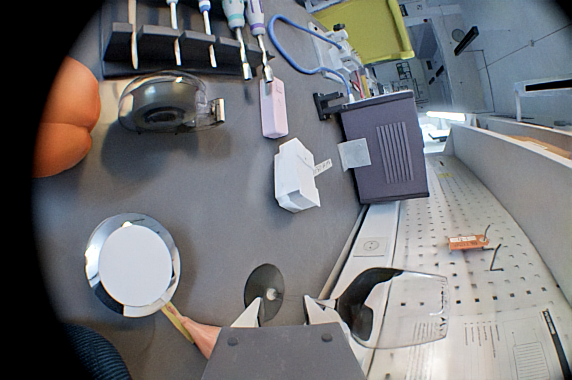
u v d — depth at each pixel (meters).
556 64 1.058
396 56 1.726
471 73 3.507
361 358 0.238
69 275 0.061
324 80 0.536
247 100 0.259
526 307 0.222
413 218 0.645
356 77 0.948
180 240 0.160
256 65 0.258
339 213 0.531
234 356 0.071
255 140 0.273
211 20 0.178
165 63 0.135
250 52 0.208
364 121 0.549
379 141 0.554
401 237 0.567
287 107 0.354
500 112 2.961
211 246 0.193
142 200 0.129
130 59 0.100
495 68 2.568
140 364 0.088
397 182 0.587
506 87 2.426
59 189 0.061
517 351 0.167
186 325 0.136
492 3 1.656
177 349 0.126
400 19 1.425
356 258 0.476
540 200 0.299
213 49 0.164
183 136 0.170
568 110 1.126
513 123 0.698
